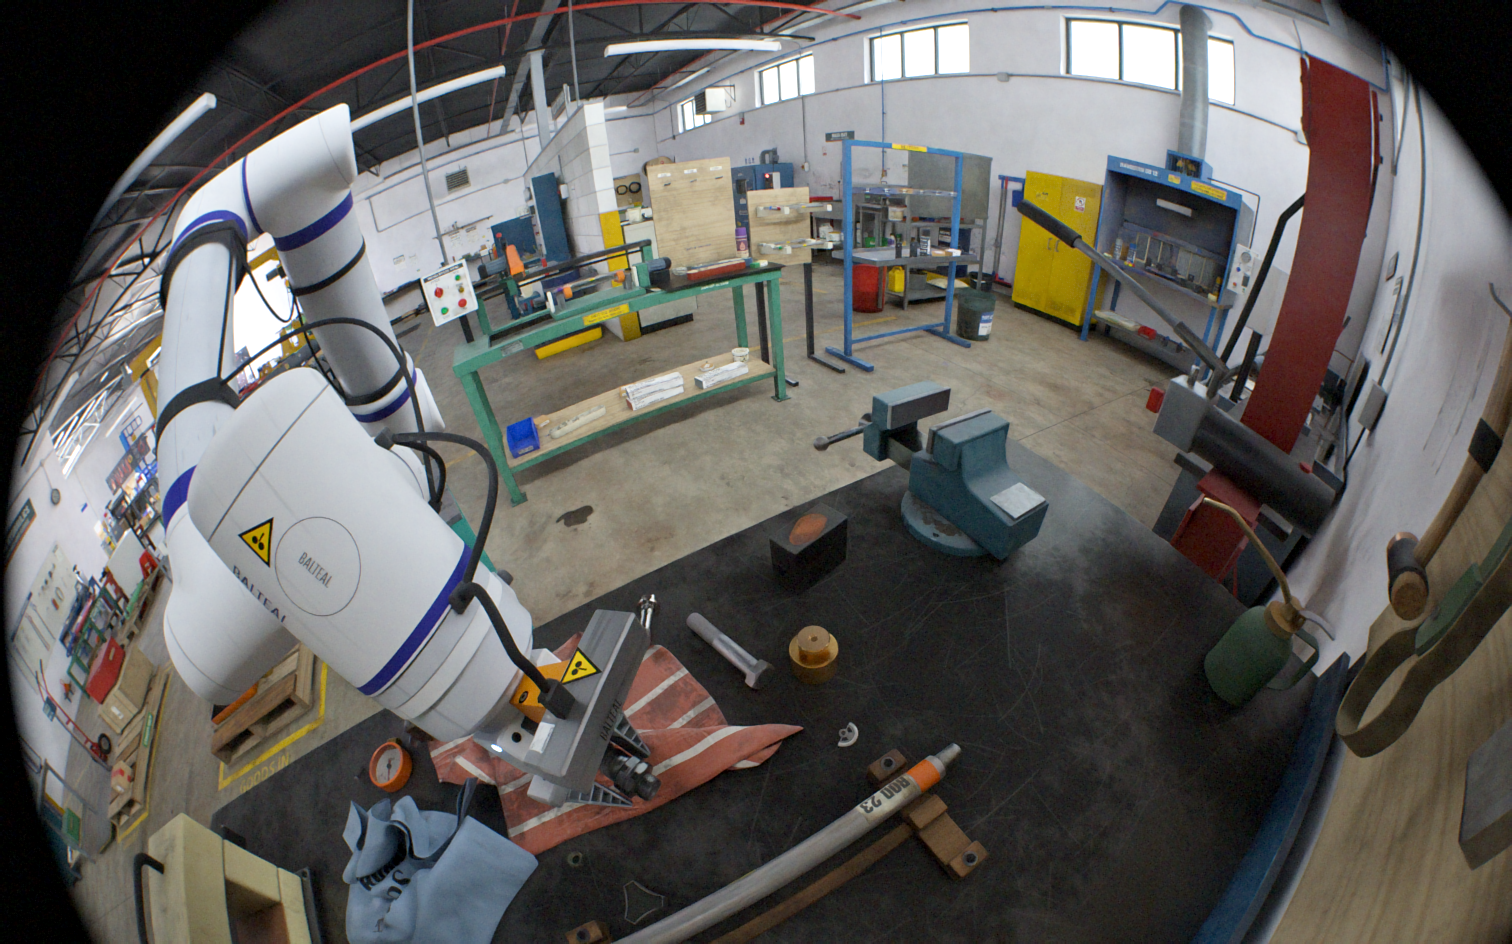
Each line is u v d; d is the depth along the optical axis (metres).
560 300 1.812
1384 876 0.092
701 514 2.060
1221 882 0.280
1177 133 2.015
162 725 1.099
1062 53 2.198
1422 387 0.368
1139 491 2.119
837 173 5.595
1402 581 0.176
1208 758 0.367
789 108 5.360
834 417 2.593
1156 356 3.604
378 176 5.462
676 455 2.397
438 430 0.790
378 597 0.156
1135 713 0.413
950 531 0.568
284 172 0.167
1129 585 0.528
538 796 0.256
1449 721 0.099
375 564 0.155
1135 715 0.412
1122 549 0.571
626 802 0.312
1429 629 0.117
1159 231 2.818
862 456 2.316
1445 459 0.241
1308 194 0.238
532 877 0.330
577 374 3.354
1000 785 0.382
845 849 0.354
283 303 5.740
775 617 0.519
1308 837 0.249
